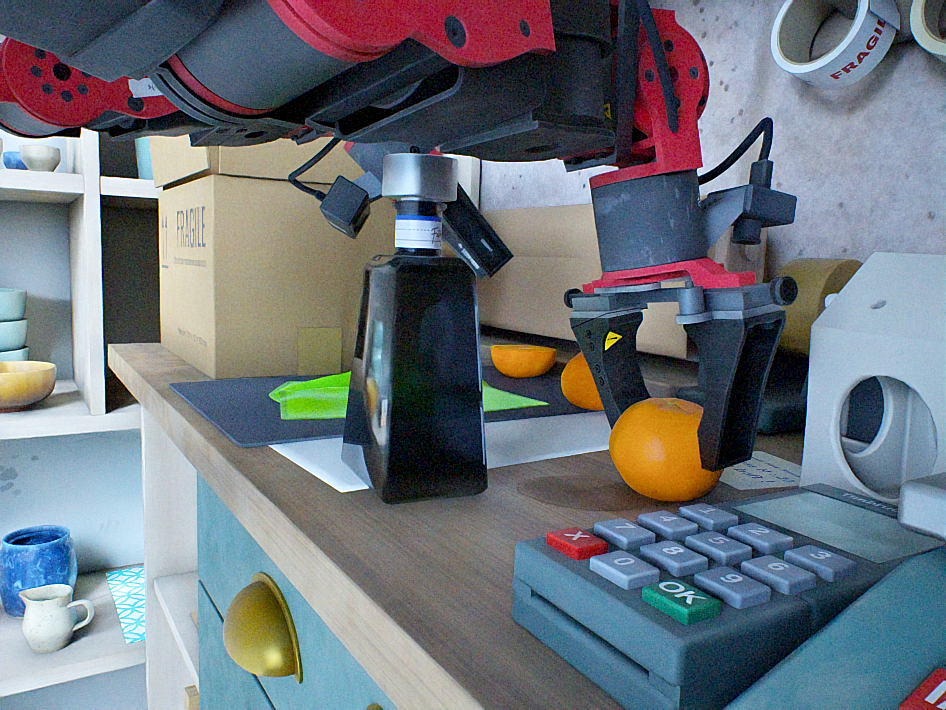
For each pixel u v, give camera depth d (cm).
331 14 20.3
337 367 80.5
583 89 31.4
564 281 90.8
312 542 33.0
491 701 21.5
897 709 15.5
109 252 129.1
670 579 23.2
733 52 84.5
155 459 101.8
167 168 87.6
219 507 56.2
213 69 23.3
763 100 81.7
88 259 98.6
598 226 39.8
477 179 128.5
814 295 62.2
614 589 22.3
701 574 22.6
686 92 36.8
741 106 84.0
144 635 111.9
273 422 54.9
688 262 37.2
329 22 20.2
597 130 31.4
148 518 102.3
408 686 25.1
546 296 94.1
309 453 47.6
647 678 20.5
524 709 21.2
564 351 92.7
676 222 37.6
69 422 99.9
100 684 136.9
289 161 74.6
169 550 104.3
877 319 36.6
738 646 20.3
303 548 33.9
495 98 27.0
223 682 57.1
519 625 26.1
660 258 37.7
